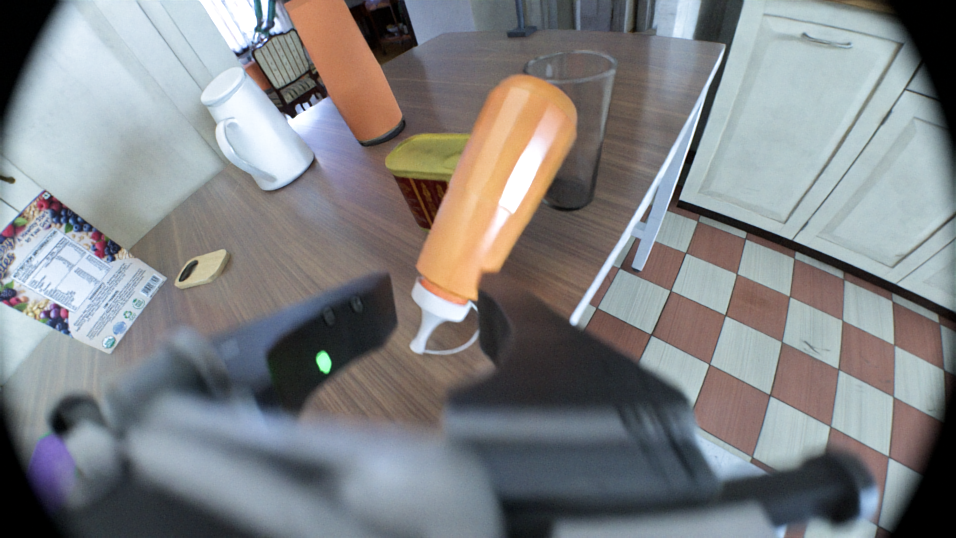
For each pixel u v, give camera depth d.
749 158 0.817
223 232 0.421
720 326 0.878
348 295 0.101
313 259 0.325
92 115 0.422
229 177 0.560
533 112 0.157
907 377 0.595
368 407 0.210
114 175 0.496
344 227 0.347
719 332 0.868
